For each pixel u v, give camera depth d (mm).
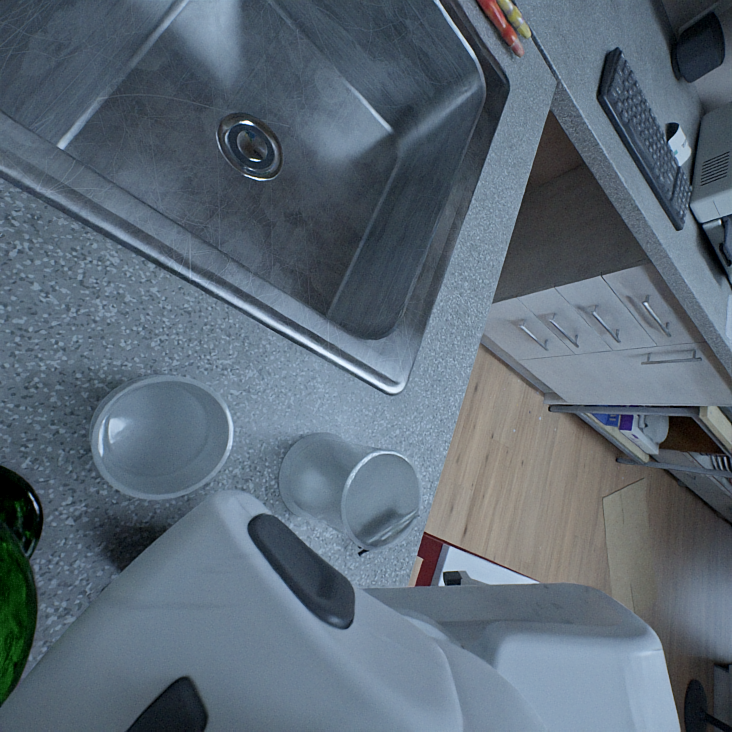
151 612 75
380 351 392
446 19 497
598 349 1457
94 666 74
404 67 561
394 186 624
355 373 372
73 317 252
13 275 238
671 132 973
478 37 526
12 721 74
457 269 473
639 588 2638
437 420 435
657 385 1548
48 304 246
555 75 662
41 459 239
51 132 374
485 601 166
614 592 2441
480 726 68
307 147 556
